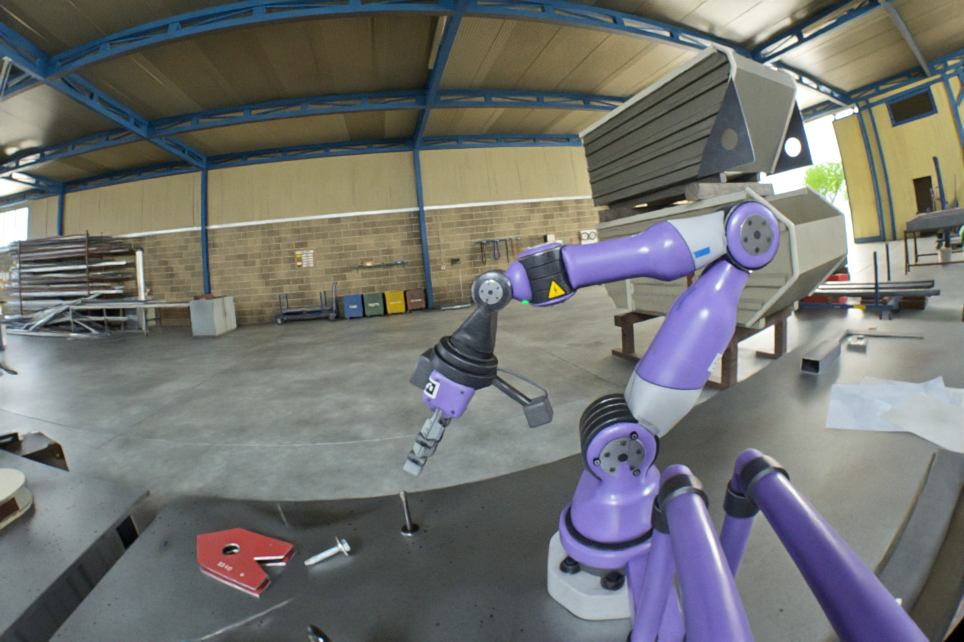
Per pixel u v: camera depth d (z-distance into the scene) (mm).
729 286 255
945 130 3349
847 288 2432
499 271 331
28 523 186
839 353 562
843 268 3829
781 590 143
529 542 361
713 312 251
